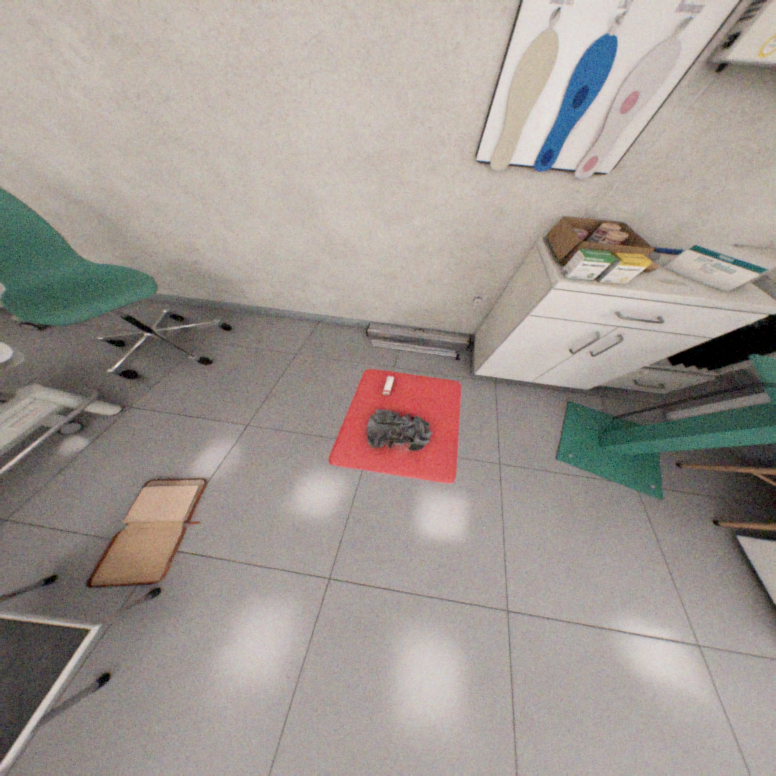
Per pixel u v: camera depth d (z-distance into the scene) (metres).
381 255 1.030
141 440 1.012
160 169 0.834
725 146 0.587
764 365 0.610
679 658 0.695
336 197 0.834
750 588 0.805
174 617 0.693
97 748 0.555
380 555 0.809
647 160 0.631
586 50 0.481
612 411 1.234
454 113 0.603
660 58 0.477
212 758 0.555
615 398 1.289
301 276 1.219
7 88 0.689
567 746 0.591
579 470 1.030
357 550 0.814
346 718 0.599
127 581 0.733
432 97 0.584
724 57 0.442
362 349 1.422
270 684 0.627
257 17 0.514
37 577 0.731
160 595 0.720
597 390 1.318
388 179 0.760
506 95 0.555
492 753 0.579
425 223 0.873
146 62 0.600
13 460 0.777
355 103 0.613
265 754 0.562
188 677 0.627
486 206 0.791
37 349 1.292
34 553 0.766
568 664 0.676
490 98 0.571
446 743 0.584
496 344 1.005
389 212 0.855
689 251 0.664
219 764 0.551
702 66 0.489
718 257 0.627
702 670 0.682
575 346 0.889
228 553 0.791
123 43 0.576
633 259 0.582
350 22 0.502
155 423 1.063
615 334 0.796
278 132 0.691
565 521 0.903
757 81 0.496
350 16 0.496
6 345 0.721
